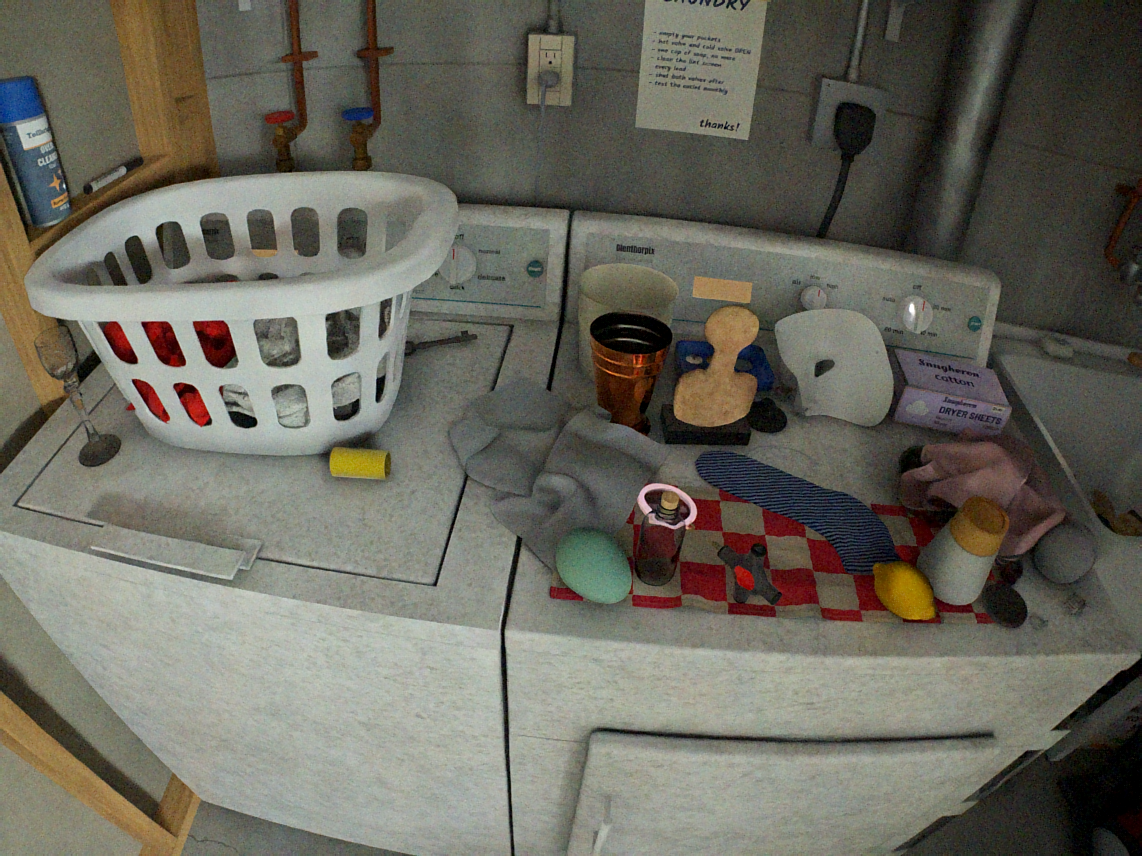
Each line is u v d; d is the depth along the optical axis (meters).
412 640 0.601
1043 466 0.920
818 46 0.913
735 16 0.904
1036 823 1.177
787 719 0.639
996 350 1.114
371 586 0.604
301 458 0.732
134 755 1.089
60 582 0.656
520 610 0.591
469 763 0.779
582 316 0.821
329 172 0.785
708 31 0.926
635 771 0.684
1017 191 0.996
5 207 0.655
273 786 0.992
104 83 0.857
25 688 0.811
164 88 0.924
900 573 0.568
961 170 0.902
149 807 1.121
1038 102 0.889
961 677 0.572
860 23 0.859
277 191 0.786
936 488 0.688
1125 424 1.148
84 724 0.947
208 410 0.680
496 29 0.963
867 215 1.084
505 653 0.646
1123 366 1.113
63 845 0.867
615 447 0.761
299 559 0.622
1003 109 0.911
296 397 0.694
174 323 0.590
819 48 0.915
